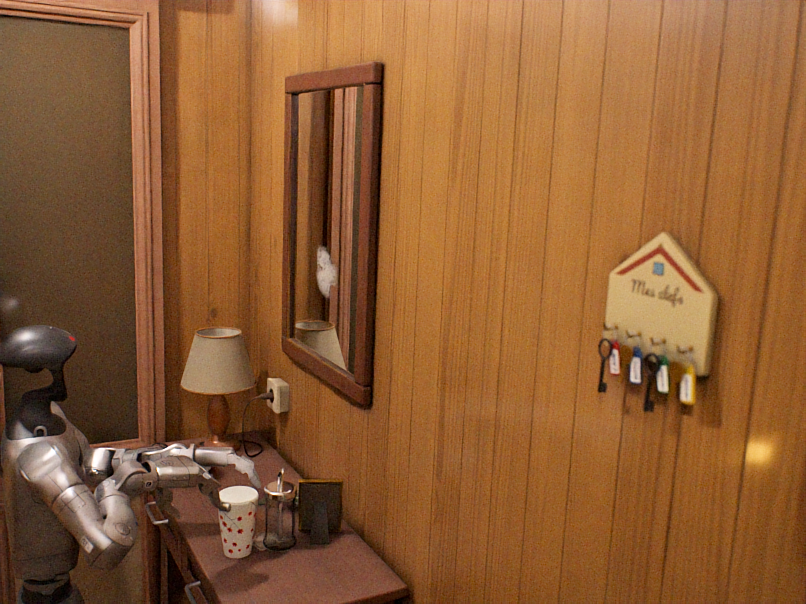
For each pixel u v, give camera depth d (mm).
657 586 1032
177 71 2269
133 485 1479
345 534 1832
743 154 883
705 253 936
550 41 1162
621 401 1072
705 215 933
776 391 863
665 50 973
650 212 1008
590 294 1115
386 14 1602
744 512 907
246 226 2450
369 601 1583
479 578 1408
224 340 2203
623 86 1038
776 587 876
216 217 2400
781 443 861
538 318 1221
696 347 940
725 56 897
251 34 2350
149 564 2340
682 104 954
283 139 2162
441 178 1450
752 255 880
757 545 894
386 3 1600
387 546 1728
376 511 1768
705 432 950
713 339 933
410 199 1556
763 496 884
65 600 1582
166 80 2259
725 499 930
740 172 888
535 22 1190
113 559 1343
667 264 972
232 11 2311
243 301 2490
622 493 1080
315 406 2058
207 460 1739
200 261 2401
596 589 1137
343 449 1912
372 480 1778
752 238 879
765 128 857
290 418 2230
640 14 1006
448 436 1477
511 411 1296
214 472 2147
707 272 935
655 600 1037
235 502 1666
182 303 2399
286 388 2224
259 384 2461
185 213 2353
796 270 834
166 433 2449
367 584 1624
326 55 1877
